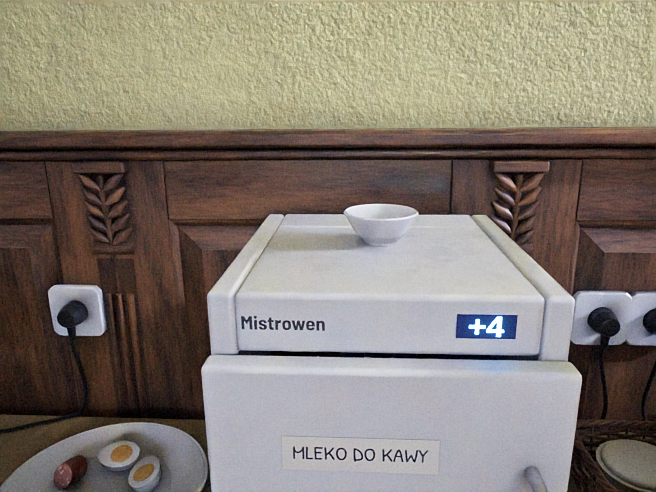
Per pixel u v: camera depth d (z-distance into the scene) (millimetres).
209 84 774
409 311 403
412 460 405
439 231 587
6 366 891
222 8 745
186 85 777
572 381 380
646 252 775
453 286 418
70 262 831
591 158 734
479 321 401
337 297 404
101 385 888
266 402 400
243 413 404
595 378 833
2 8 763
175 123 793
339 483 415
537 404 387
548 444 395
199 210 796
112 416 903
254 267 470
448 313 402
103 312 846
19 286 850
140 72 776
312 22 743
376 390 391
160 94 782
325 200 780
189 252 821
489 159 751
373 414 397
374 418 398
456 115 765
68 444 757
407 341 410
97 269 832
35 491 680
